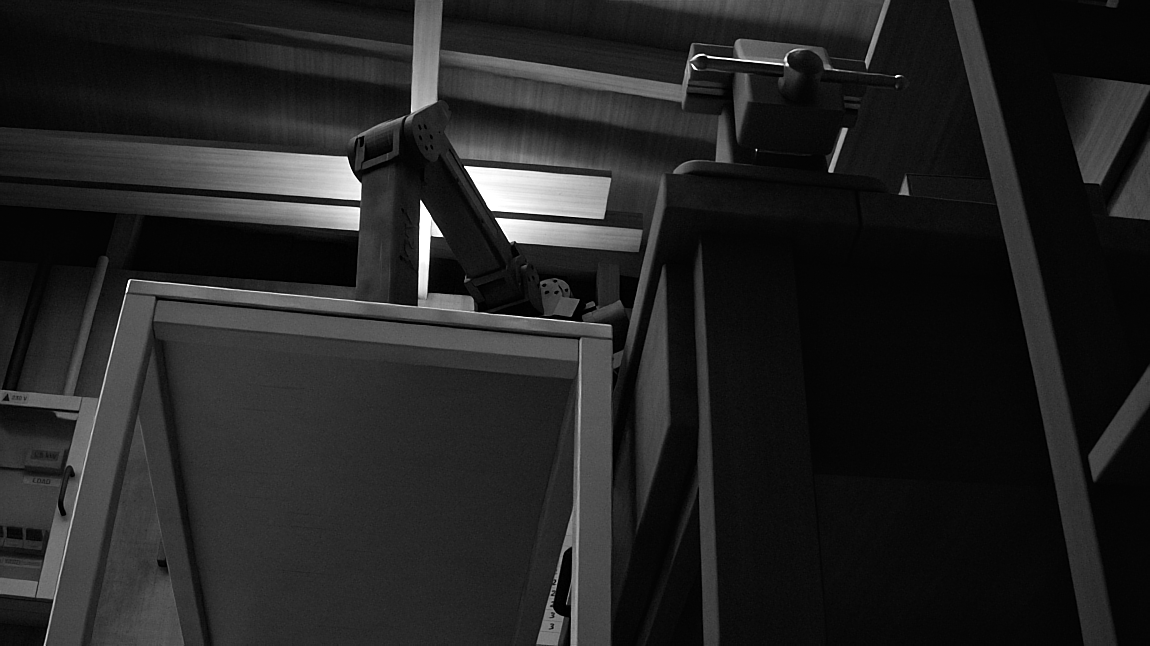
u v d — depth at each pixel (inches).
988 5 37.38
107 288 116.50
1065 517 29.20
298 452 54.92
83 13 107.83
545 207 112.67
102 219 124.97
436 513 58.21
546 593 61.19
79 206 113.30
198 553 61.50
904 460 39.79
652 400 43.70
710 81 45.36
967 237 42.80
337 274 123.82
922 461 39.83
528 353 48.25
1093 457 28.45
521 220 113.90
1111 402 29.74
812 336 42.11
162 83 118.24
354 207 113.05
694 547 43.46
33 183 111.40
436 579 62.64
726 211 42.32
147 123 122.15
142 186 112.26
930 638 50.82
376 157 62.05
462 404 52.15
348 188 111.34
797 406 39.34
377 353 48.11
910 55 73.20
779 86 42.53
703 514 38.38
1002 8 37.38
